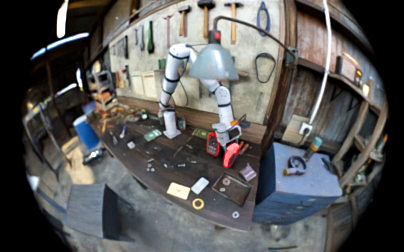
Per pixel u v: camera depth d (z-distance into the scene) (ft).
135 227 2.404
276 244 1.735
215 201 1.546
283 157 2.108
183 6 1.545
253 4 1.151
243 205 1.365
